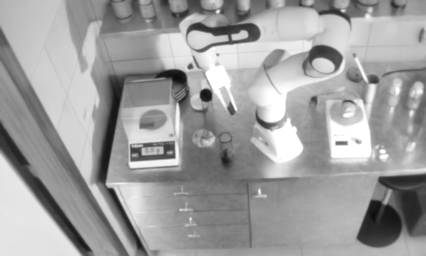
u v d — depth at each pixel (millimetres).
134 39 2039
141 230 2246
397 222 2526
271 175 1781
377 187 2702
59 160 1570
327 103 1895
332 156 1796
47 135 1470
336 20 1343
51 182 1687
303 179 1780
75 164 1704
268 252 2519
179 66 2168
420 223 2329
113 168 1876
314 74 1458
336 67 1315
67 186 1706
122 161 1894
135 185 1835
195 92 2101
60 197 1774
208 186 1905
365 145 1773
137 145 1860
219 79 1603
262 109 1730
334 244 2500
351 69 2081
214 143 1907
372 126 1880
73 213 1877
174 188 1923
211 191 1936
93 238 2065
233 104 1654
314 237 2284
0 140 1528
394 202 2626
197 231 2240
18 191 1757
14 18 1282
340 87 2023
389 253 2432
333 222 2154
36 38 1426
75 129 1741
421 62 2087
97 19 1950
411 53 2064
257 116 1794
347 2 1653
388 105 1915
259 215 2100
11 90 1291
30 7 1386
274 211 2069
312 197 1968
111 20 1806
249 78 2124
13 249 2280
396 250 2438
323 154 1817
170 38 2033
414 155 1767
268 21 1354
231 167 1823
